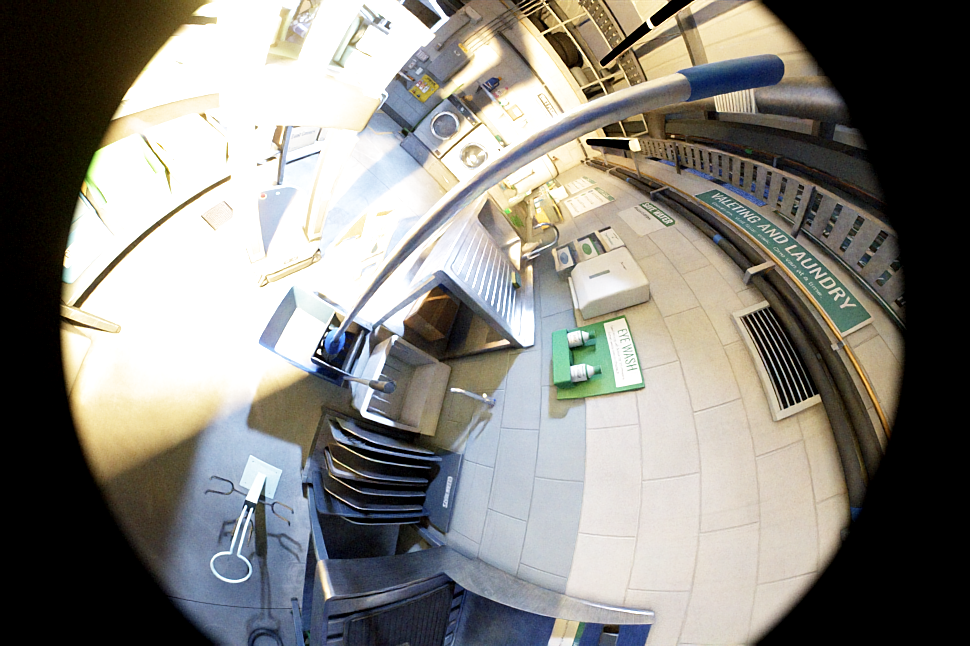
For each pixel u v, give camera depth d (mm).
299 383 683
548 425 646
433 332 1189
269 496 279
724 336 316
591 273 771
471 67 1074
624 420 470
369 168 1347
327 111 194
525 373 869
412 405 1075
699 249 494
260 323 559
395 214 939
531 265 1330
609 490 356
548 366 809
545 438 619
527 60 904
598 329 723
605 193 1240
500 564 328
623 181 1171
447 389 1167
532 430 674
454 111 1431
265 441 410
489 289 848
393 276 1413
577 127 76
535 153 102
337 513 311
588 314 769
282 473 405
